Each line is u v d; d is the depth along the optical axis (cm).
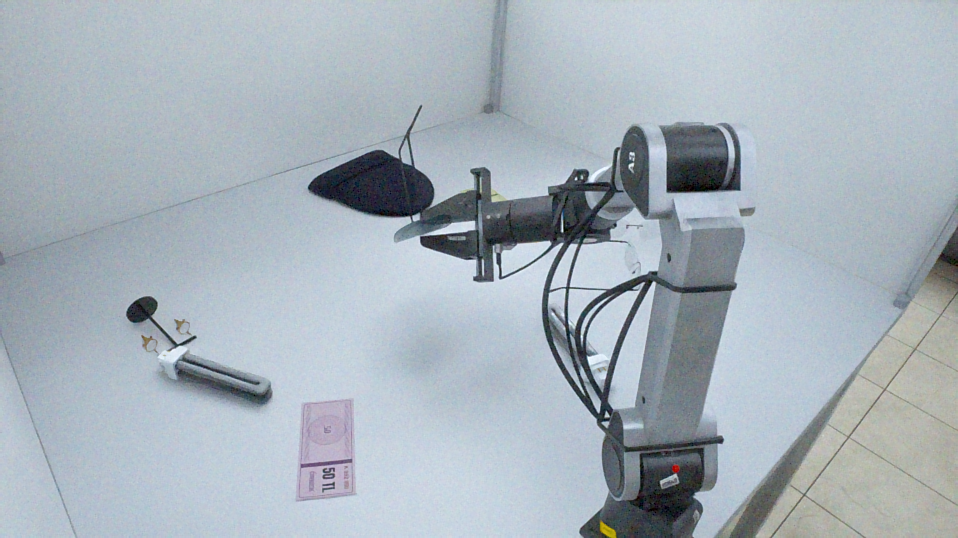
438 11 133.5
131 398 76.2
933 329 216.7
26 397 75.4
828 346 90.1
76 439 70.7
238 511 64.4
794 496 158.1
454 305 94.0
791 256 109.6
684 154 46.5
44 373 78.8
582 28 130.0
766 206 113.6
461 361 84.3
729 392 81.7
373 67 129.3
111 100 98.2
